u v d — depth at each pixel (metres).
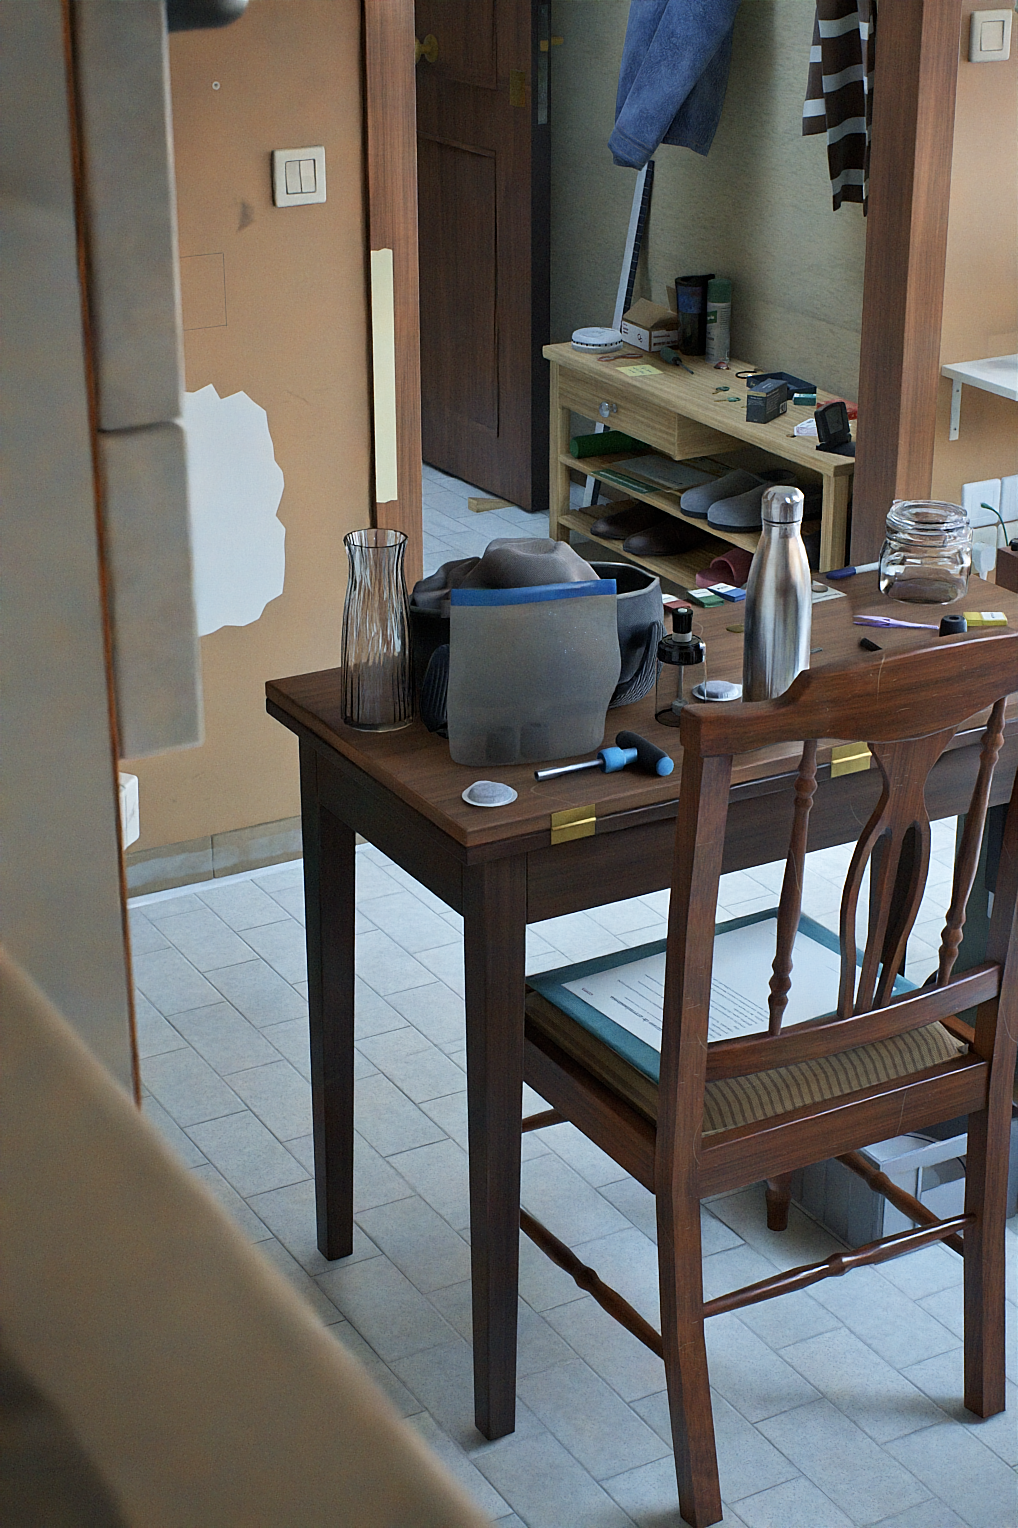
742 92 5.297
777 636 2.680
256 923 4.006
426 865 2.668
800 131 5.150
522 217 5.713
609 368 5.390
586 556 5.673
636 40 5.091
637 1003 2.775
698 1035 2.493
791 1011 2.757
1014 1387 2.913
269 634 4.064
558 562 2.782
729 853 2.701
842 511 4.789
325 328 3.931
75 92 0.468
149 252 0.483
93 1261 0.236
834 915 4.025
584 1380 2.928
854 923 2.509
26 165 0.464
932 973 3.599
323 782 2.864
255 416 3.923
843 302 5.136
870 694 2.368
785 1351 2.977
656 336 5.503
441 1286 3.100
